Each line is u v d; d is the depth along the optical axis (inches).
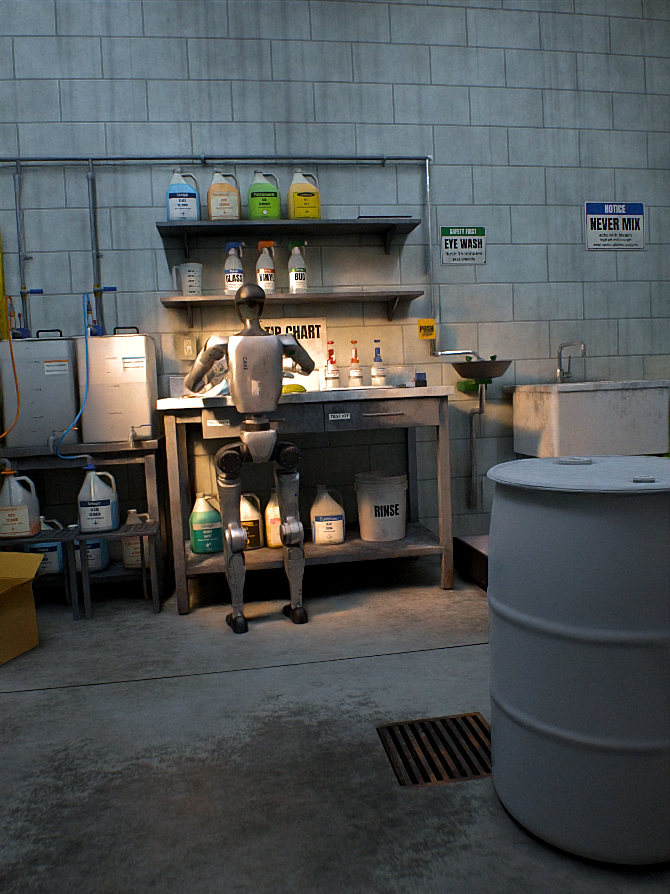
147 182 123.36
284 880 47.74
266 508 119.17
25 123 119.22
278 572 129.73
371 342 132.26
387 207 130.64
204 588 121.28
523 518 48.91
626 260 139.27
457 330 134.77
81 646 95.27
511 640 50.39
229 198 118.59
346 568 130.38
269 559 109.75
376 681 80.14
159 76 122.16
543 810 48.82
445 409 111.07
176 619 105.26
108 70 120.69
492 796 56.53
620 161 137.37
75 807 57.33
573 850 47.62
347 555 110.53
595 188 136.98
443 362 134.84
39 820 55.59
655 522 44.23
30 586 95.29
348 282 130.62
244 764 63.35
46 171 120.46
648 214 139.25
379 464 134.45
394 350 133.10
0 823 55.26
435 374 134.78
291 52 125.47
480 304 135.09
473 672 81.25
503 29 131.39
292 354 99.84
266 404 97.03
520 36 132.04
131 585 125.05
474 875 47.30
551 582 46.83
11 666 88.82
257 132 125.70
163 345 126.16
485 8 130.50
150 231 124.15
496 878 46.87
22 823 55.22
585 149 135.99
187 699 77.48
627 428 117.86
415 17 128.53
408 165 130.62
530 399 124.22
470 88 131.31
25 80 118.61
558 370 135.52
